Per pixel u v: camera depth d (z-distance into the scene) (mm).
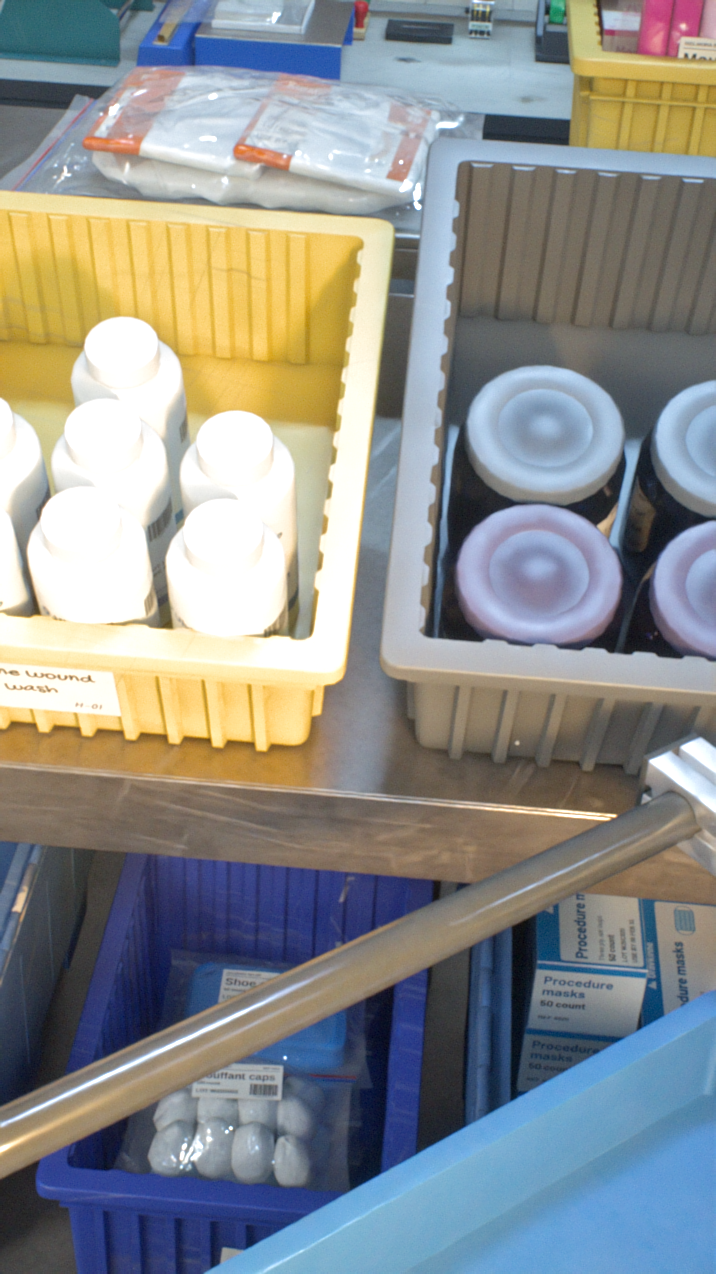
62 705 1128
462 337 1328
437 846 1146
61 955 1683
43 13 2848
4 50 2887
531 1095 879
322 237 1263
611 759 1151
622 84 1429
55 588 1036
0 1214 1634
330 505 1114
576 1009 1605
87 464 1065
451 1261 872
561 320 1334
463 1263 871
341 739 1175
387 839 1146
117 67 2860
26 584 1103
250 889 1730
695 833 953
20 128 1651
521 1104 874
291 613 1193
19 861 1555
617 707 1078
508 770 1156
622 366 1316
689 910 1762
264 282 1296
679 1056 928
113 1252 1453
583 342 1326
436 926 861
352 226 1264
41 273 1313
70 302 1328
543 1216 896
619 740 1122
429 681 1025
